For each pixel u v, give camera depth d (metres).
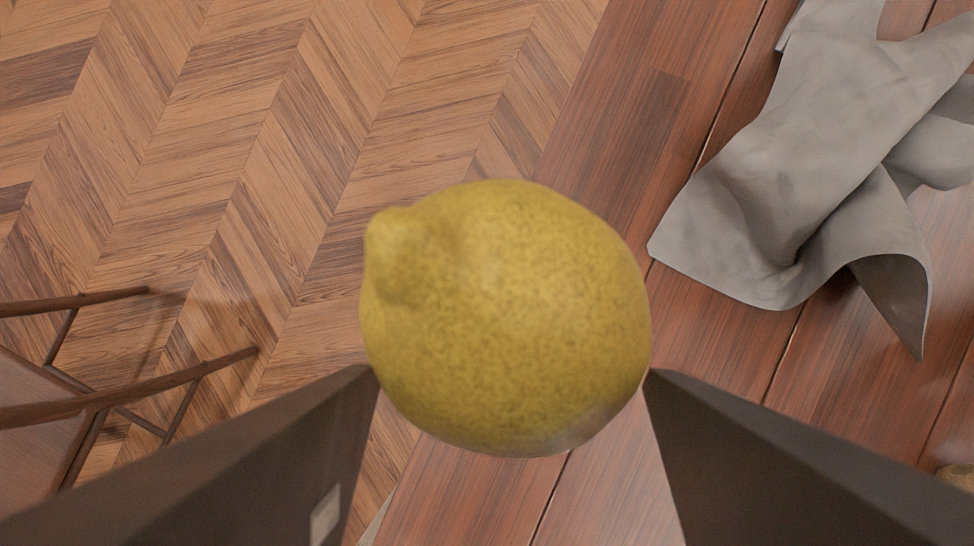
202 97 1.198
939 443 0.325
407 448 1.104
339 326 1.134
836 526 0.052
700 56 0.353
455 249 0.079
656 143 0.353
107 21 1.234
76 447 0.727
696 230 0.341
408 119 1.141
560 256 0.084
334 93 1.163
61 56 1.242
